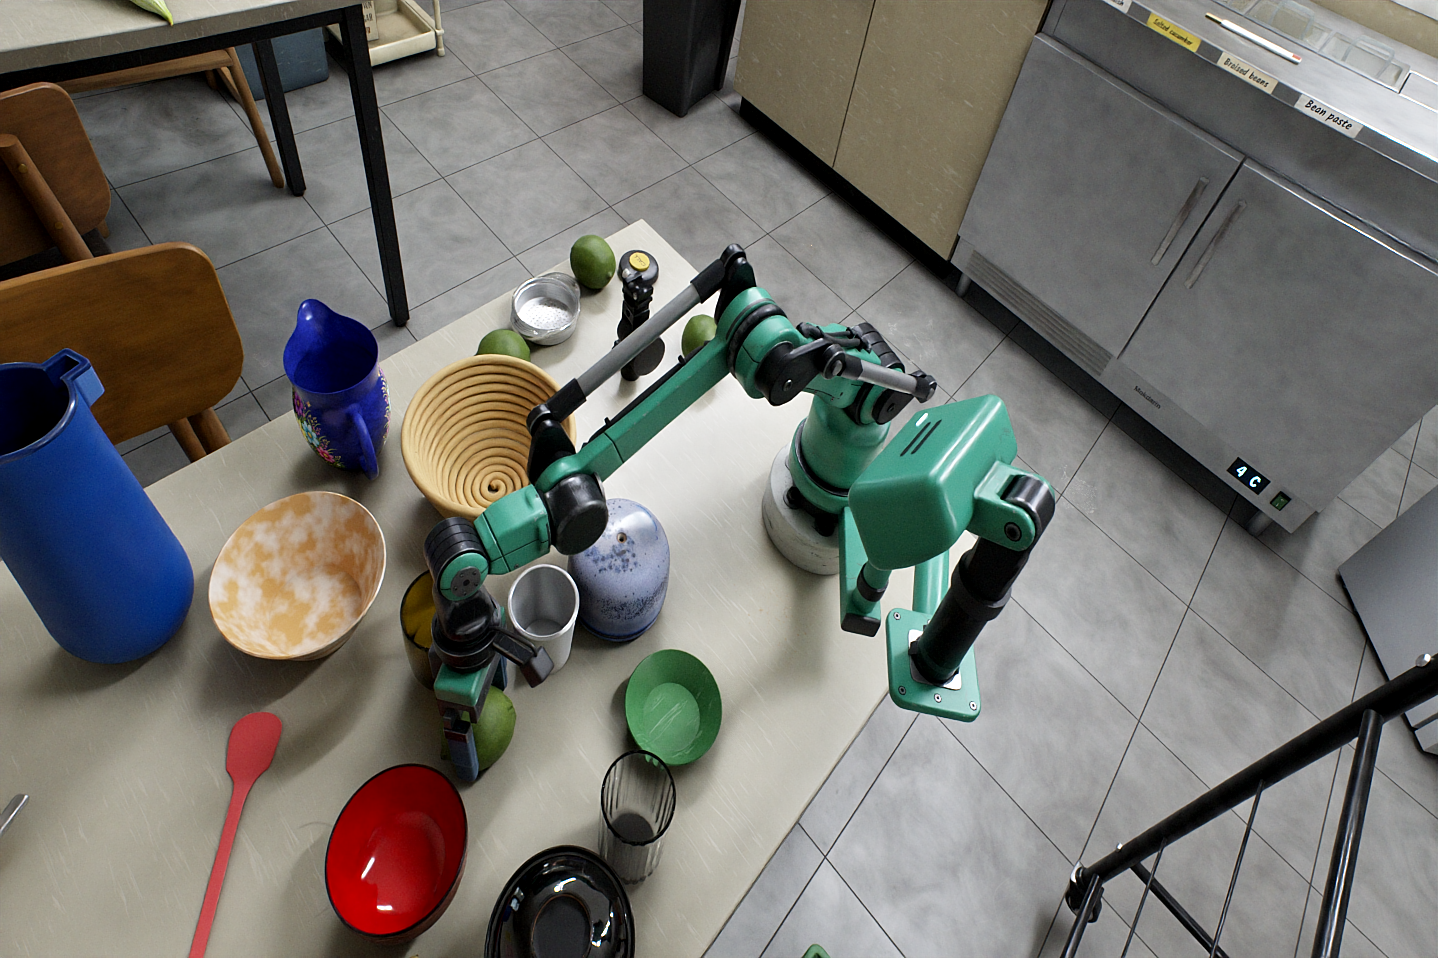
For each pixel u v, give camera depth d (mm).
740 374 625
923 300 2541
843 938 1395
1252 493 2131
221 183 2203
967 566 432
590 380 610
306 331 809
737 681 807
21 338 858
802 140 2757
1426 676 871
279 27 1444
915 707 477
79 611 620
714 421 1009
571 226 2403
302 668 727
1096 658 1857
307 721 701
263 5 1364
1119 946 1484
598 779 722
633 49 3127
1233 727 1821
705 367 631
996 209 2294
